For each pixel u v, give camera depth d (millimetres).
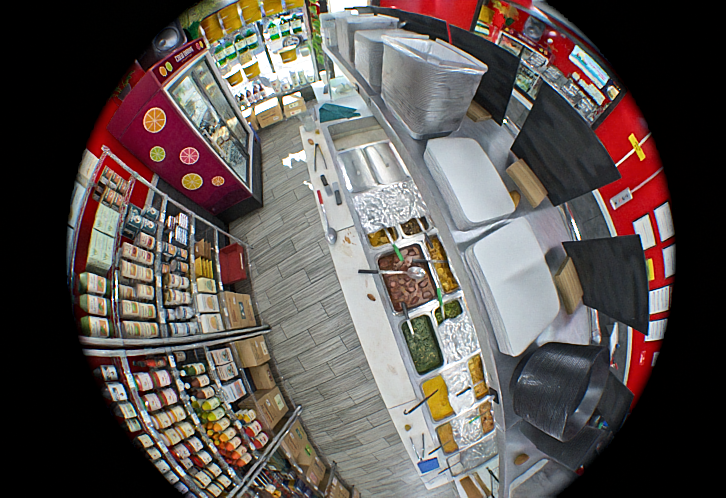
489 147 427
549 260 347
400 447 1348
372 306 874
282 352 1628
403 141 417
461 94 267
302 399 1503
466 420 701
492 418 698
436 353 845
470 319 851
